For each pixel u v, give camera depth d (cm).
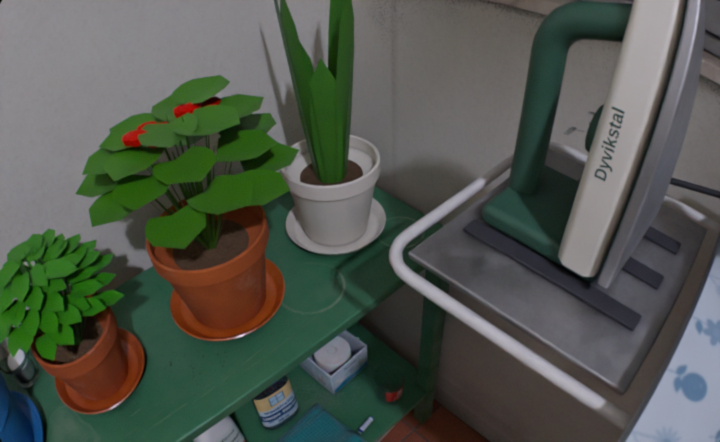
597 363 27.3
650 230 35.9
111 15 50.9
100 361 46.9
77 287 43.5
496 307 31.3
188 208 45.9
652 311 29.9
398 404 98.9
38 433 45.9
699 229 36.1
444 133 71.8
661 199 32.6
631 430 20.8
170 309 61.2
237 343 59.6
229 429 81.5
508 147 64.0
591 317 30.1
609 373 26.6
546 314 30.6
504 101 60.8
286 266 70.1
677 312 53.8
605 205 27.4
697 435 19.1
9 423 38.8
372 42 73.5
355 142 72.1
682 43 20.4
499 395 94.3
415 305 101.9
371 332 124.7
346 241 71.2
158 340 59.9
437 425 110.7
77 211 59.7
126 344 58.0
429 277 79.3
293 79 57.9
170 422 50.6
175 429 49.9
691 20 19.7
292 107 79.6
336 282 67.3
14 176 50.2
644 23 22.3
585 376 72.6
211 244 56.3
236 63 68.0
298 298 65.3
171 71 61.1
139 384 54.5
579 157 45.3
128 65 56.1
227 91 69.2
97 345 46.2
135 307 64.4
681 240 35.2
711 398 20.6
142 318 62.8
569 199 36.4
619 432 71.5
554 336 29.2
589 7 25.7
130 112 59.5
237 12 63.8
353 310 63.4
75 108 53.3
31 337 38.9
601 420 73.9
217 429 79.1
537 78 30.9
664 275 32.4
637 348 27.7
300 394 101.5
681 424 20.0
